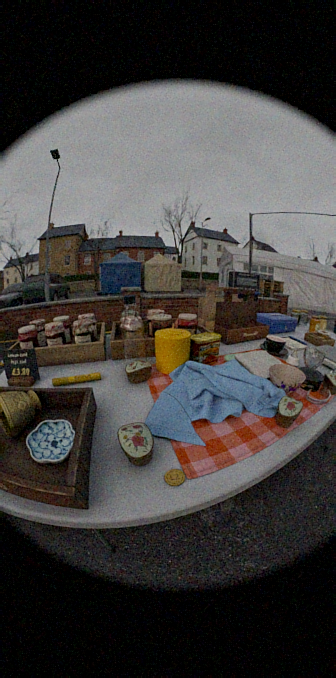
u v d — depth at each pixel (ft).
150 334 2.398
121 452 0.751
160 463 0.713
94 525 0.373
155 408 1.094
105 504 0.458
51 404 0.929
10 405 0.595
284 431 0.859
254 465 0.675
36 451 0.558
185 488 0.583
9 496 0.276
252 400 1.116
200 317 2.934
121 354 1.772
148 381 1.419
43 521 0.291
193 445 0.825
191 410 1.090
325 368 1.596
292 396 1.186
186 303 12.042
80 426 0.692
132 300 1.396
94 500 0.463
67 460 0.606
